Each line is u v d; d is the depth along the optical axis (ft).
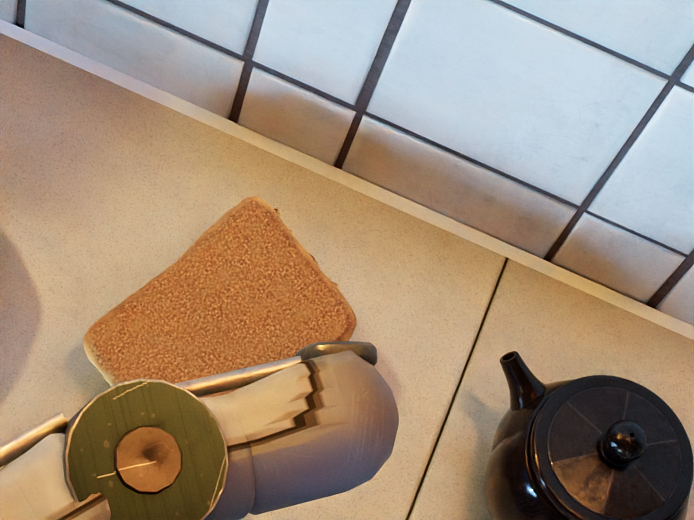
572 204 2.563
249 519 2.431
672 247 2.555
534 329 2.664
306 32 2.437
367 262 2.654
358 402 0.599
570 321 2.683
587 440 2.351
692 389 2.676
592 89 2.312
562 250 2.668
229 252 2.413
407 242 2.684
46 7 2.620
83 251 2.560
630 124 2.346
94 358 2.365
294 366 0.610
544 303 2.688
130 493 0.566
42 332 2.490
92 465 0.564
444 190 2.646
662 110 2.297
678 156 2.368
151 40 2.592
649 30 2.174
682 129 2.315
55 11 2.620
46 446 0.571
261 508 0.597
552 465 2.330
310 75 2.520
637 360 2.678
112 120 2.670
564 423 2.361
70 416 2.442
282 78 2.562
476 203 2.644
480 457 2.548
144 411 0.573
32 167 2.604
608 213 2.541
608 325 2.695
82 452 0.564
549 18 2.224
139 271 2.565
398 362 2.589
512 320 2.662
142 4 2.524
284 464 0.588
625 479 2.337
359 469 0.603
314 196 2.686
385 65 2.437
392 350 2.596
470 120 2.471
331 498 2.471
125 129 2.668
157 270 2.572
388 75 2.451
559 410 2.370
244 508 0.592
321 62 2.484
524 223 2.642
